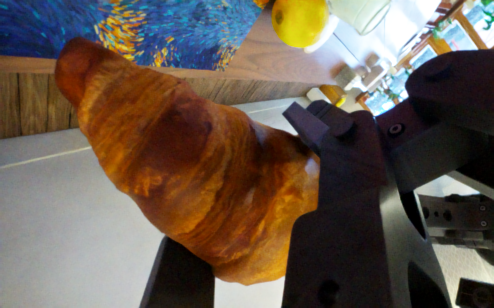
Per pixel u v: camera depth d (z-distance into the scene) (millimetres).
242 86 1968
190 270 76
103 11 138
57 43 132
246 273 73
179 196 51
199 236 59
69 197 827
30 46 123
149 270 894
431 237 145
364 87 1631
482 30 3830
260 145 63
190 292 70
